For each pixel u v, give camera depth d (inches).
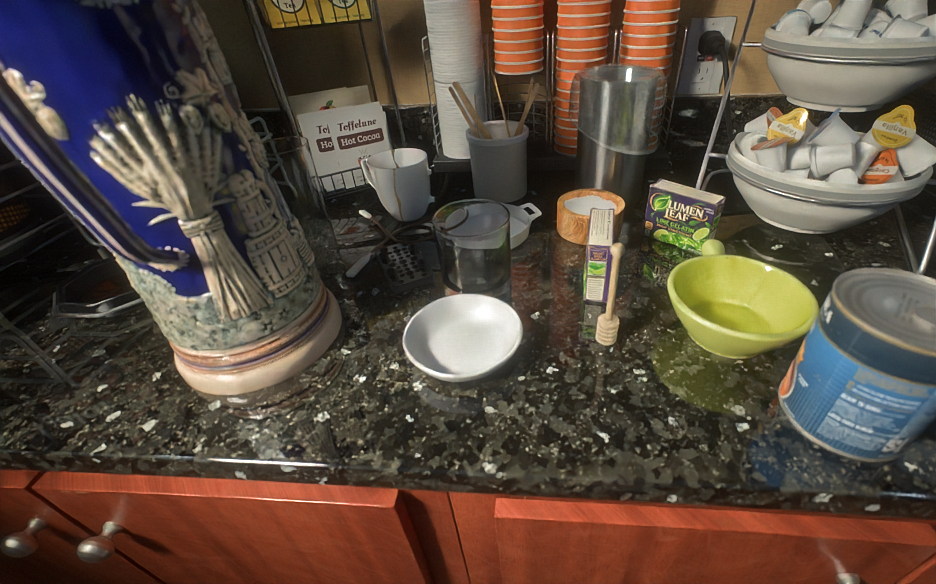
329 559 18.61
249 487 15.95
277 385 15.84
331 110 26.66
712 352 16.04
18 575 23.47
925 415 11.11
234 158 12.84
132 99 10.61
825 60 18.61
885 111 26.88
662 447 13.09
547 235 23.43
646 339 16.78
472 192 28.26
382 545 17.22
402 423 14.26
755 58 28.27
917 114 24.63
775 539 14.24
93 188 10.11
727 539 14.53
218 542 18.41
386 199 23.99
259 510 16.15
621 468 12.62
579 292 19.34
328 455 13.44
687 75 28.99
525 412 14.37
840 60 18.29
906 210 23.65
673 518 14.54
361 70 30.72
